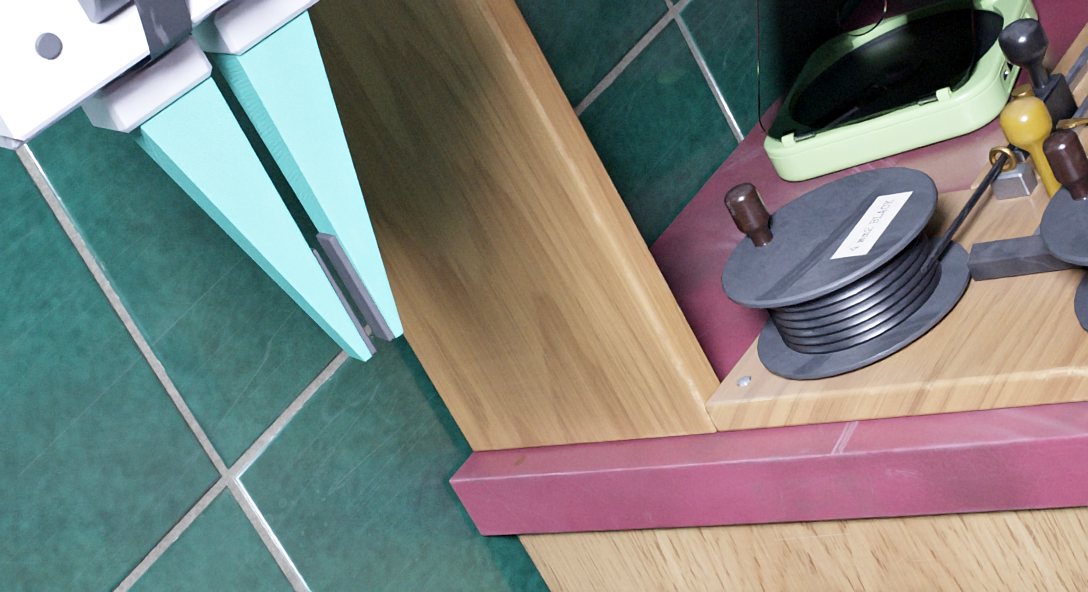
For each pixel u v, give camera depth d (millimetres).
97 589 953
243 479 1016
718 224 1207
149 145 566
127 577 967
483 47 946
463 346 1069
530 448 1089
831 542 998
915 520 961
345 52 992
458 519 1108
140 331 984
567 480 1053
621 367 1019
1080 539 916
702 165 1267
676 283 1169
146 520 975
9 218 939
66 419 950
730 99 1291
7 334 933
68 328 956
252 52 567
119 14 526
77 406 955
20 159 947
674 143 1252
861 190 1003
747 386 1000
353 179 586
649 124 1239
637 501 1035
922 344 956
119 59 527
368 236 591
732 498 999
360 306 602
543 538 1107
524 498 1078
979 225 1023
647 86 1240
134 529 970
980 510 922
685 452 1012
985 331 939
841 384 960
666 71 1253
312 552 1040
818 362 971
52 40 517
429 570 1091
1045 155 890
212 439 1006
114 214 979
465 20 942
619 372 1021
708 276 1157
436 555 1095
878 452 934
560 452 1070
